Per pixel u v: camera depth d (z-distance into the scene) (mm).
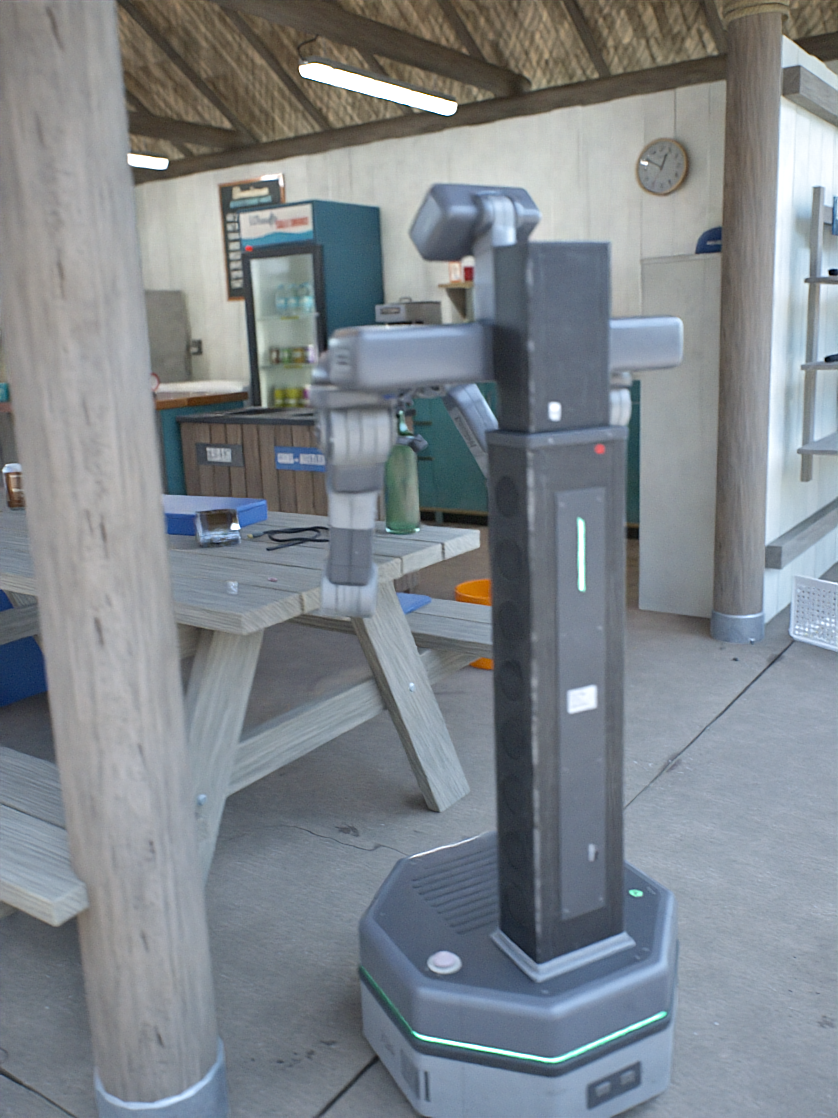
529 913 1457
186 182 7628
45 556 1288
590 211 5848
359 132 6772
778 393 3698
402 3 5995
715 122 5351
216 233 7558
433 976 1472
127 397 1263
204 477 4579
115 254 1228
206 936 1499
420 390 1852
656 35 5683
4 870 1432
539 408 1304
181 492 4708
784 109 3442
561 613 1358
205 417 4482
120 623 1301
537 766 1389
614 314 5892
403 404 1827
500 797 1487
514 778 1441
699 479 3927
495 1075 1437
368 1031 1644
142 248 8048
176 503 2391
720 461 3615
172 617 1382
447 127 6419
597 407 1347
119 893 1374
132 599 1304
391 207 6625
